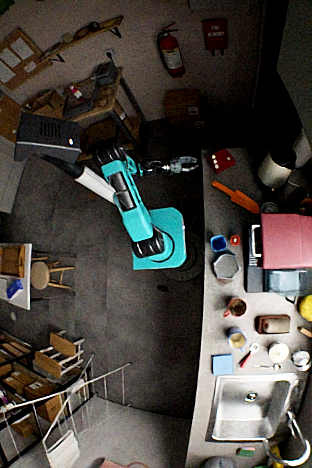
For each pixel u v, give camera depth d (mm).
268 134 1620
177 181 1943
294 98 350
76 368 1867
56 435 1048
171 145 2025
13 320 2408
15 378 1459
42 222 2430
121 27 905
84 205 2240
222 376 761
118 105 1587
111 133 1969
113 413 1563
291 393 634
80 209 2249
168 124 2081
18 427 883
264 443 442
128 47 1115
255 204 835
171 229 950
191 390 1581
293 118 1004
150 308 1834
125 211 682
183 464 875
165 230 958
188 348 1670
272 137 1523
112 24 779
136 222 685
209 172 931
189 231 1836
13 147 2508
